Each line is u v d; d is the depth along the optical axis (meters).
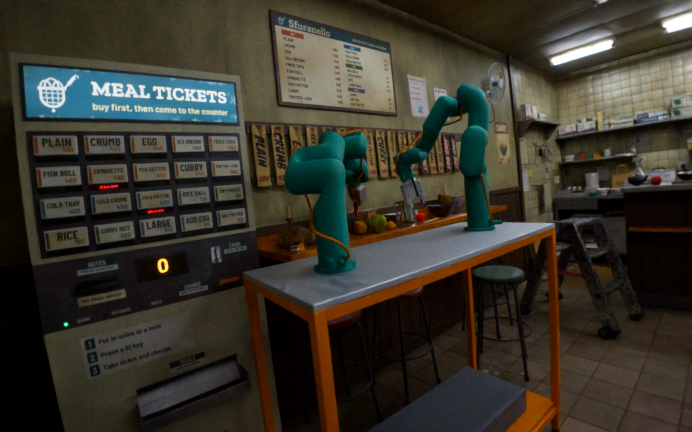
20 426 0.990
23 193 0.770
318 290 0.739
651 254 2.356
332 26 1.874
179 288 1.000
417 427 1.166
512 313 2.635
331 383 0.661
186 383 1.019
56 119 0.814
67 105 0.829
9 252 1.005
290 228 1.407
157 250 0.966
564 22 2.639
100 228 0.868
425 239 1.259
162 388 0.980
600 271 3.367
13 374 0.991
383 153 2.080
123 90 0.914
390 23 2.208
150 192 0.950
